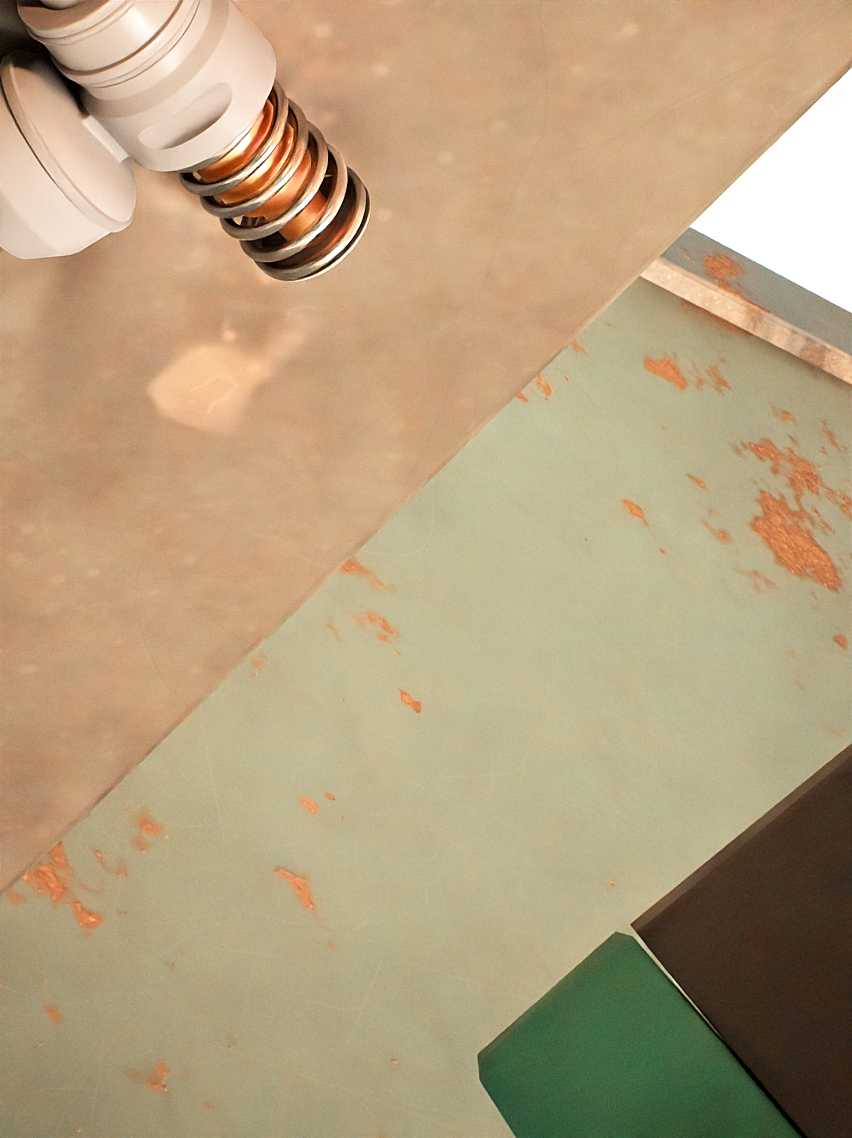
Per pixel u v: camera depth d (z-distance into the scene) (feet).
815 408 3.540
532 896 2.622
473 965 2.514
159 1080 2.206
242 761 2.486
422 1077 2.389
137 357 0.744
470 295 0.743
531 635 2.870
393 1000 2.423
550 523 3.015
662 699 2.947
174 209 0.711
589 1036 0.233
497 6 0.680
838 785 0.239
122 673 0.829
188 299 0.732
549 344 0.759
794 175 4.492
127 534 0.789
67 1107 2.134
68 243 0.660
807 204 4.537
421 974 2.465
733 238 4.568
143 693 0.836
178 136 0.649
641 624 3.006
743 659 3.089
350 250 0.685
